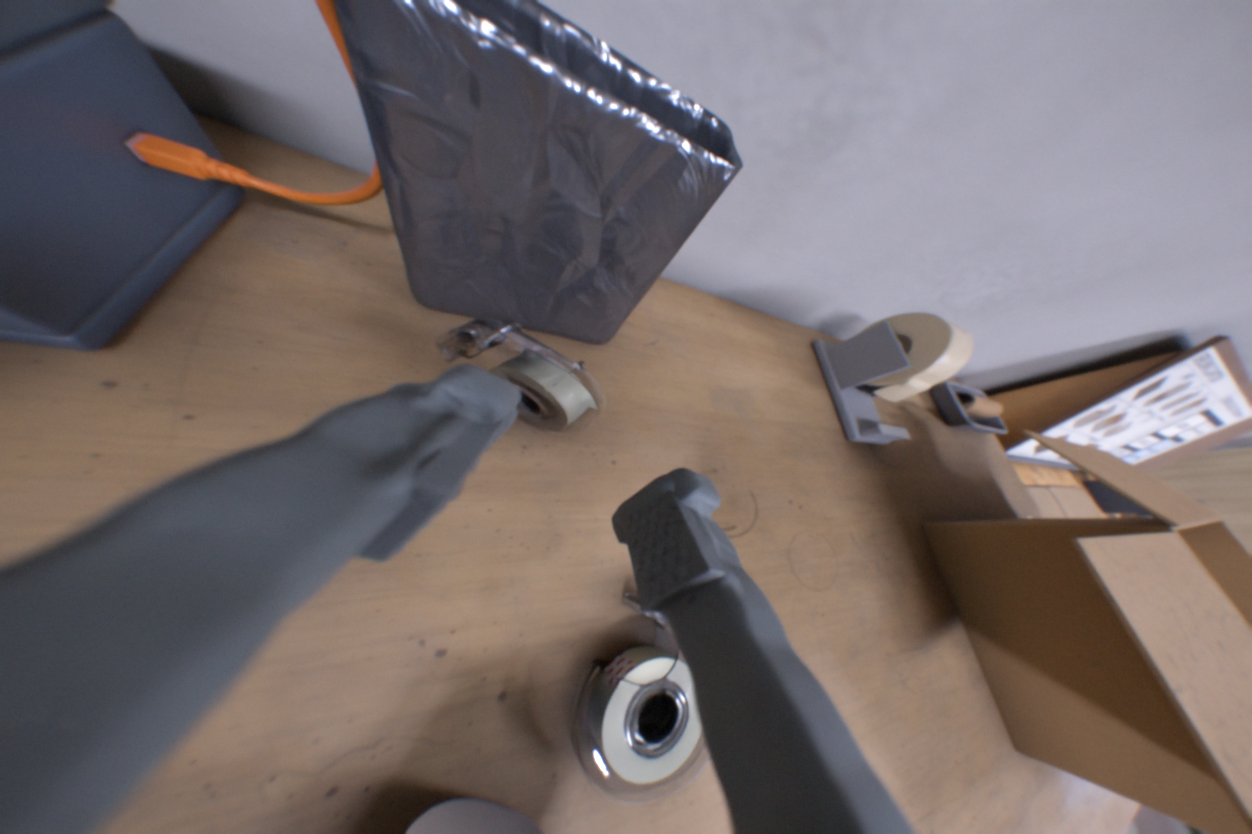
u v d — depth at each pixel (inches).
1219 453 58.70
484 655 5.81
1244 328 18.71
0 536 4.23
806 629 9.03
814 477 12.09
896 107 8.12
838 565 10.65
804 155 9.17
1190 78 7.68
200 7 6.33
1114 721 9.07
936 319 12.21
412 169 4.85
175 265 6.10
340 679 4.96
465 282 7.28
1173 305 16.41
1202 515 11.58
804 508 11.12
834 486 12.38
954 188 10.20
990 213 11.09
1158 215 11.30
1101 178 9.98
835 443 13.69
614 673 6.13
